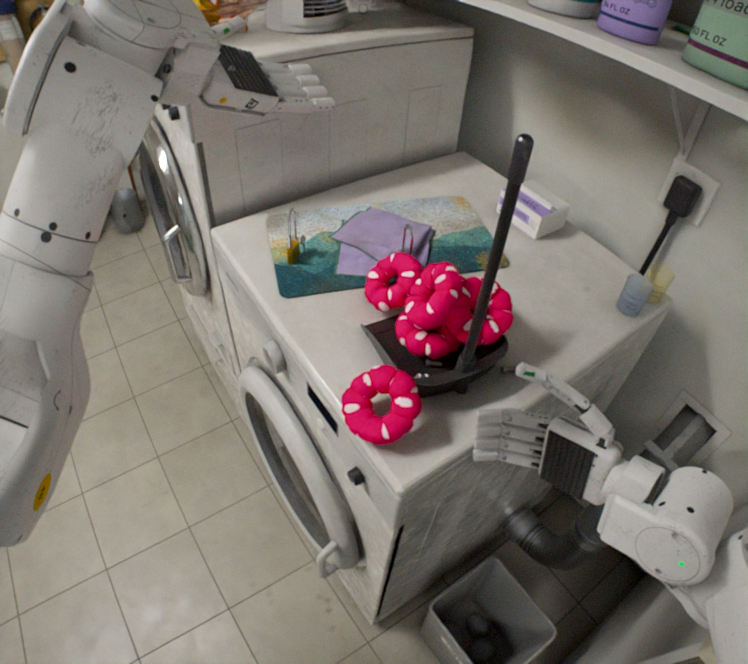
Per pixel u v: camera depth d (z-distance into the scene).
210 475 1.672
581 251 1.042
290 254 0.928
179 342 2.074
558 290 0.948
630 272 1.006
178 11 0.363
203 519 1.560
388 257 0.880
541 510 1.649
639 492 0.448
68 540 1.453
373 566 0.981
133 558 1.442
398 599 1.261
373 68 1.026
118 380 1.916
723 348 1.020
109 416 1.797
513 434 0.569
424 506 0.763
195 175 0.973
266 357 0.903
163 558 1.455
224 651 1.284
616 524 0.450
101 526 1.501
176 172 1.086
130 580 1.393
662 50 0.620
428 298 0.790
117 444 1.719
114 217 2.508
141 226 2.618
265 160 1.025
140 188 2.753
